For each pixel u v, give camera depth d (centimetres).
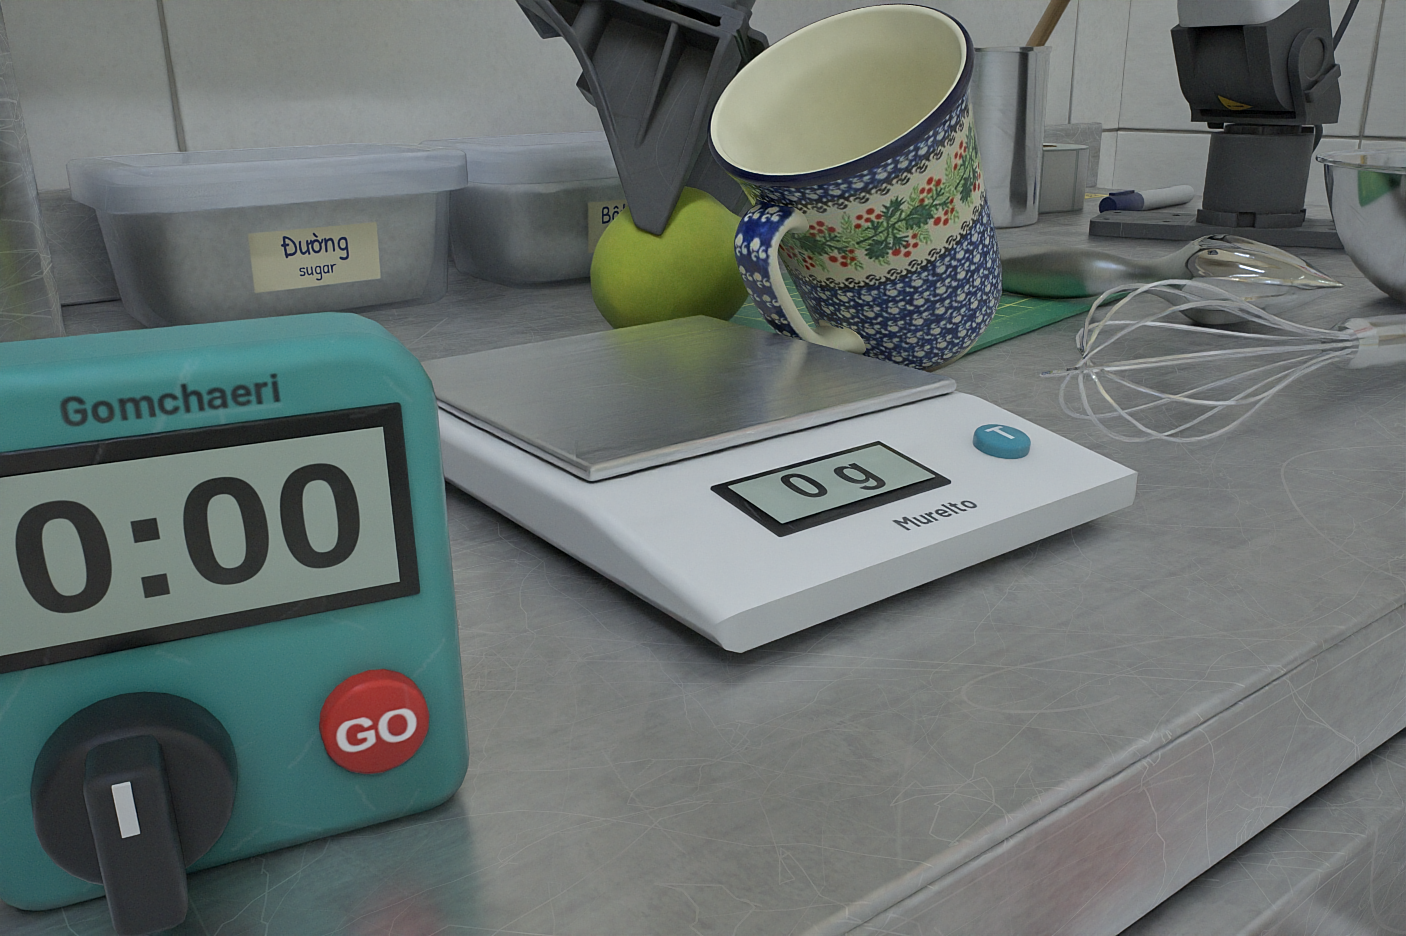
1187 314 52.9
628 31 46.9
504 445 30.3
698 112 45.0
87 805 14.3
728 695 22.3
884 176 35.7
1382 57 95.1
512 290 64.0
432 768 18.5
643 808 18.9
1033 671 23.0
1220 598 26.0
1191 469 34.2
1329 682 24.8
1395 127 95.4
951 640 24.3
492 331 54.0
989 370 45.7
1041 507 28.0
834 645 24.2
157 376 15.1
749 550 25.0
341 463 16.3
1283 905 23.3
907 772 19.8
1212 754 22.3
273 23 66.5
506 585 27.3
